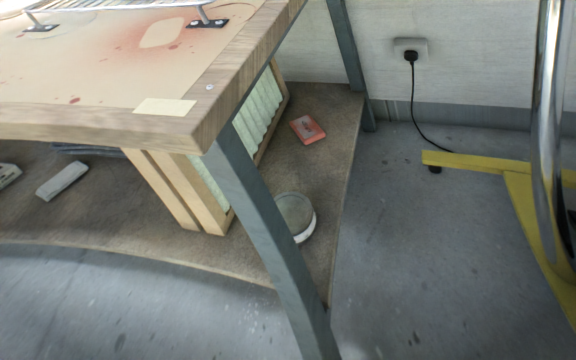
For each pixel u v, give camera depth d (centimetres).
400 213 104.1
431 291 90.5
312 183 92.3
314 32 119.5
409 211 104.2
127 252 88.1
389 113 133.2
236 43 47.8
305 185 92.2
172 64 45.8
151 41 53.1
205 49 47.8
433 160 109.2
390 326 87.8
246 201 49.3
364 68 123.3
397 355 85.4
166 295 100.2
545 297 89.2
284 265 57.3
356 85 119.5
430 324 87.3
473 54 108.6
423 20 105.9
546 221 76.9
